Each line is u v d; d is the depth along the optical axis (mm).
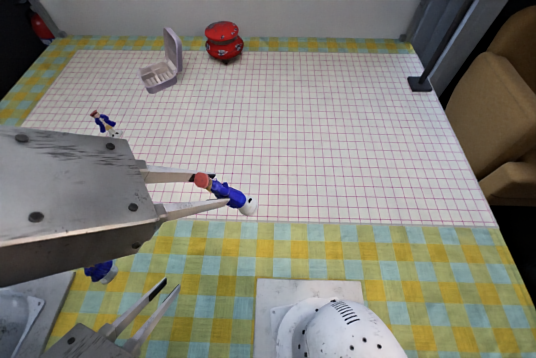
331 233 511
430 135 646
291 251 492
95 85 759
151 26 875
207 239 505
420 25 1275
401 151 619
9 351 385
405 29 856
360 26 853
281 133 652
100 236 149
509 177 1021
